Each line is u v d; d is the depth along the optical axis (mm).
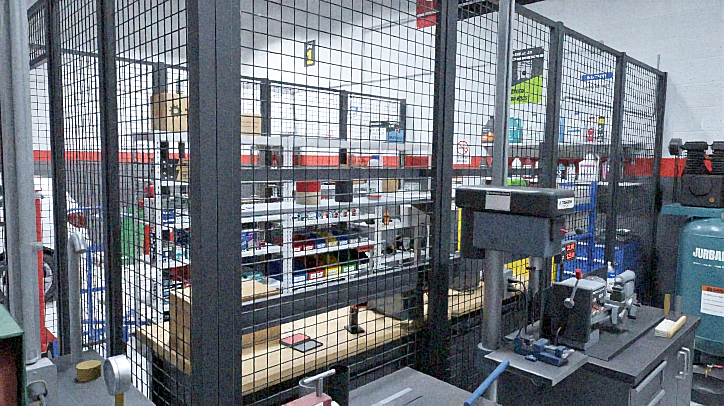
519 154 5350
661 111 4304
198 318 1393
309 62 7844
